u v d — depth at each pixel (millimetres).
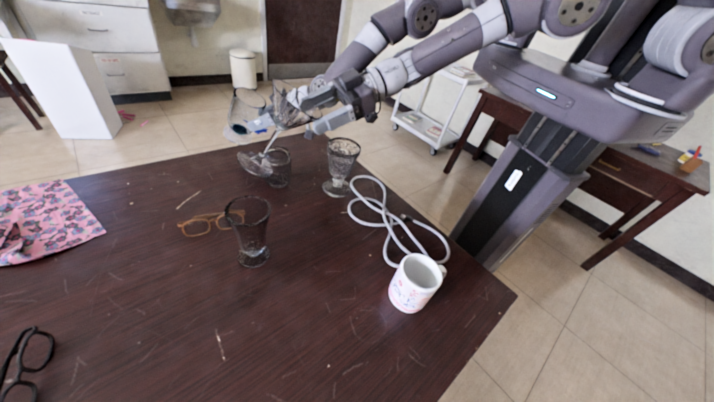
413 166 2383
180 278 503
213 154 799
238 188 711
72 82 1612
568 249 1925
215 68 2802
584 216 2195
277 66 3207
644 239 1965
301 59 3347
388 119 3048
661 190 1412
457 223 1185
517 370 1220
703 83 404
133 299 461
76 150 1746
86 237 527
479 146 2594
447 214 1966
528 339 1344
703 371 1394
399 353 476
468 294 596
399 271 508
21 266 467
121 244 532
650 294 1741
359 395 418
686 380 1338
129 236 548
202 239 575
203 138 2107
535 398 1146
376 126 2853
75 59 1548
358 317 511
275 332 464
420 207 1969
